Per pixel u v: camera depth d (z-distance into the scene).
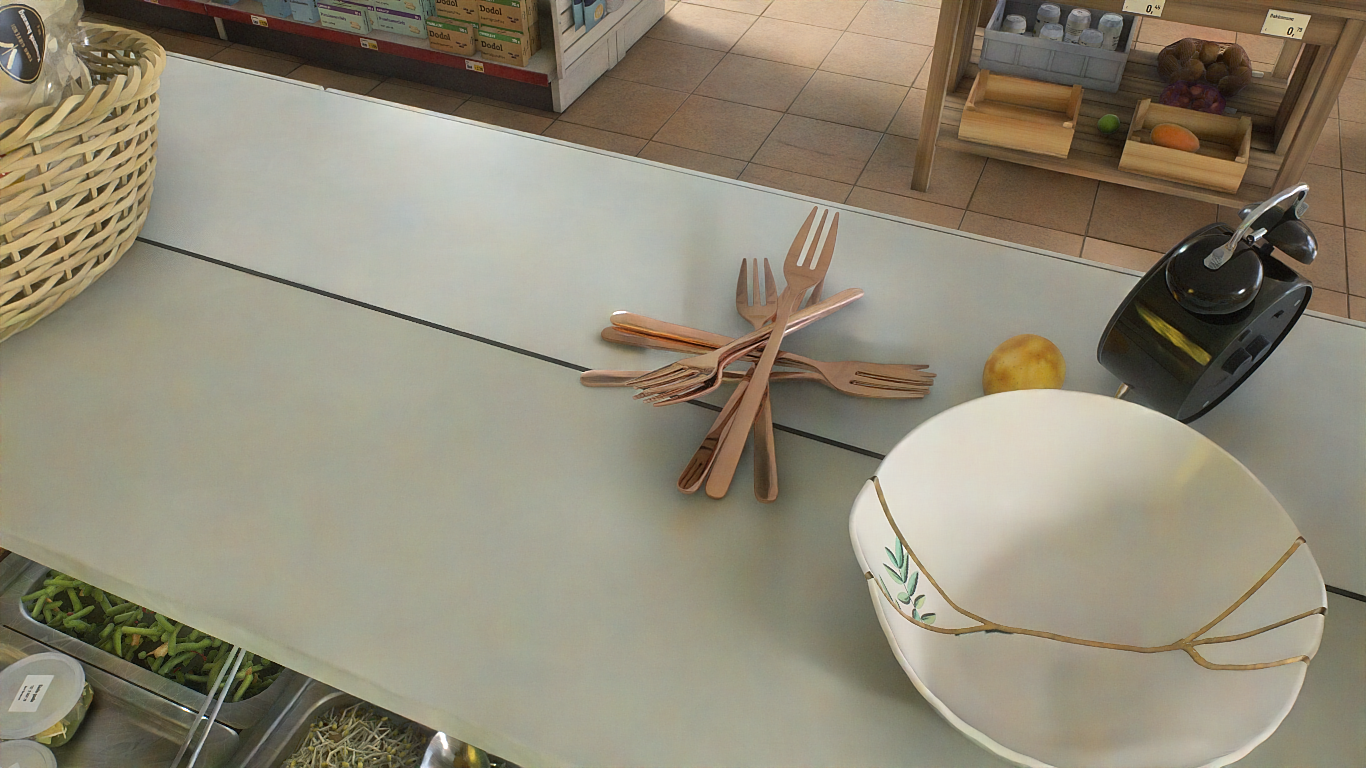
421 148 0.793
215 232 0.712
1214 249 0.497
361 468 0.555
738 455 0.549
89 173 0.620
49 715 0.916
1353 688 0.461
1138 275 0.680
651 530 0.525
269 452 0.563
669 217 0.726
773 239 0.708
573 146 0.796
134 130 0.653
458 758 0.904
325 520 0.529
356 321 0.644
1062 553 0.501
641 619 0.487
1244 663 0.421
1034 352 0.563
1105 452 0.497
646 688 0.461
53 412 0.585
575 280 0.674
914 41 3.621
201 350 0.624
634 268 0.684
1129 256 2.712
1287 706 0.375
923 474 0.483
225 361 0.617
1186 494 0.478
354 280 0.674
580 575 0.505
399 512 0.533
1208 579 0.462
